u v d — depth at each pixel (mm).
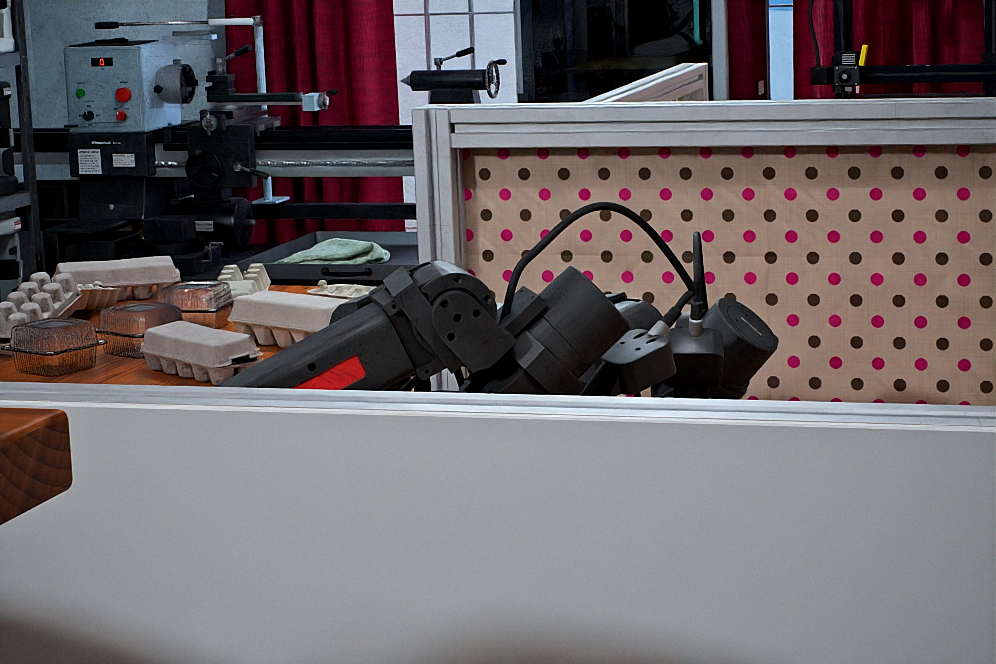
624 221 2500
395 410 1094
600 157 2495
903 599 1035
